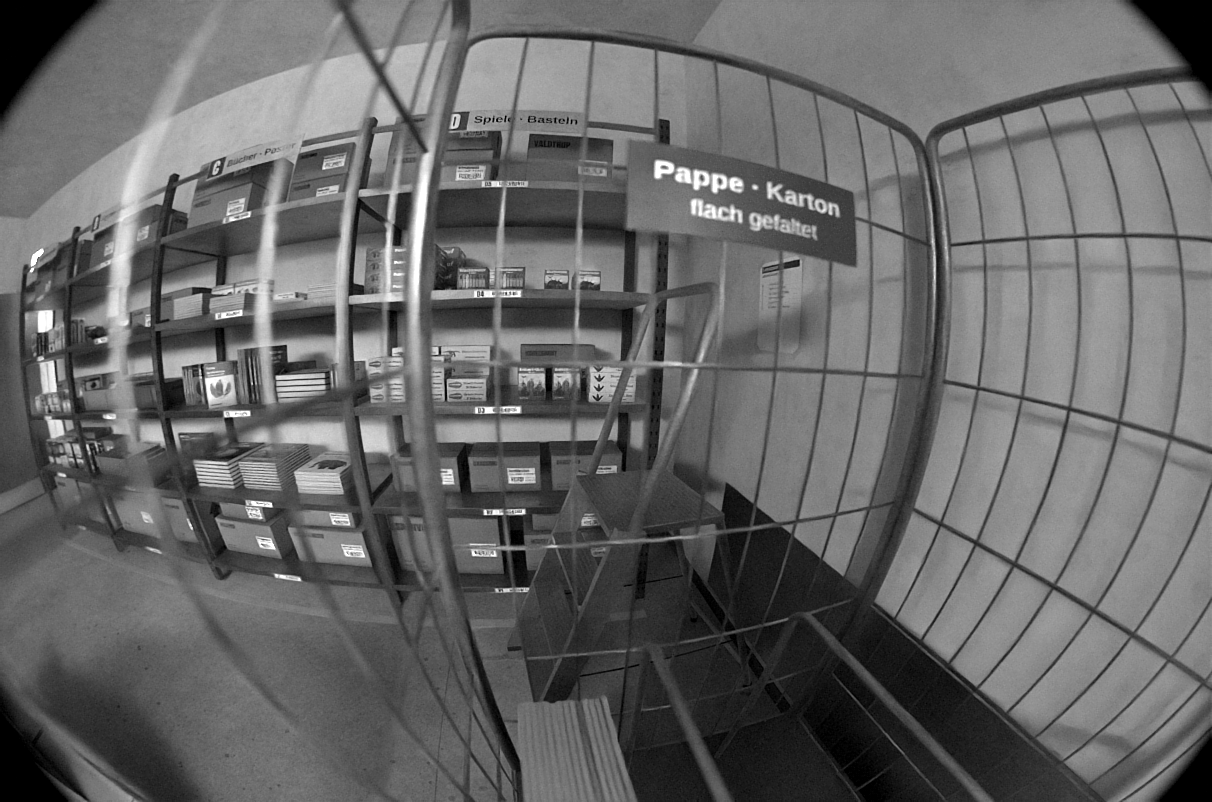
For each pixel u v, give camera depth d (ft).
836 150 2.182
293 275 4.366
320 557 4.300
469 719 1.161
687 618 4.482
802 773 1.685
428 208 0.990
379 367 3.785
